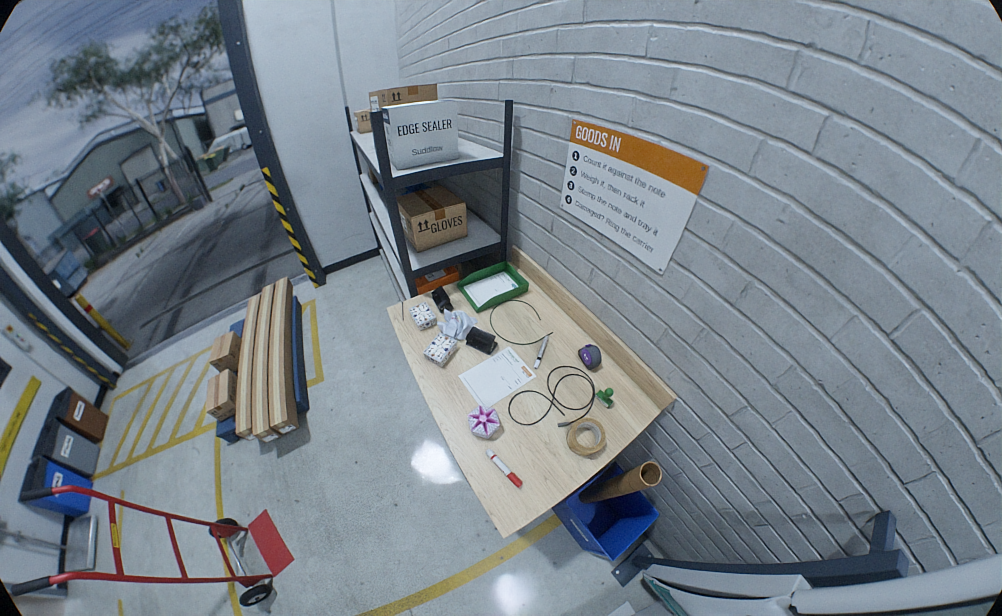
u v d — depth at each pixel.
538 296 1.117
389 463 1.348
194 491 0.888
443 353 0.859
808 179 0.255
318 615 0.652
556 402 0.786
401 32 1.356
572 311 1.009
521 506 0.571
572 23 0.477
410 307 1.049
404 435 1.482
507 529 0.528
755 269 0.405
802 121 0.221
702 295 0.541
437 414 0.746
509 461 0.657
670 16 0.299
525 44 0.639
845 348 0.261
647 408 0.763
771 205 0.334
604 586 0.885
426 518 1.148
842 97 0.145
